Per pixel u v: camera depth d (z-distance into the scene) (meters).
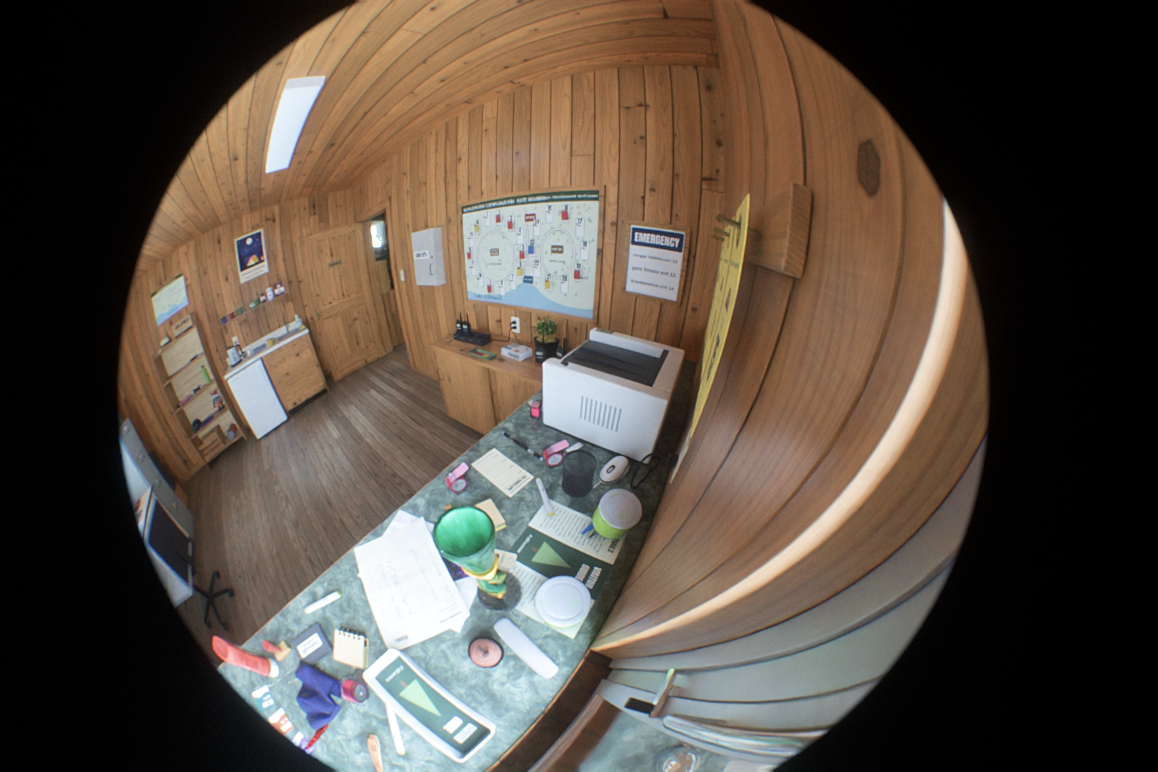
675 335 1.312
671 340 1.338
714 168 0.772
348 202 2.249
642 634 0.148
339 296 2.545
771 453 0.093
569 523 0.578
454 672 0.270
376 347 3.315
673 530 0.261
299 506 1.298
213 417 1.256
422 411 2.402
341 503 1.428
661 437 0.829
